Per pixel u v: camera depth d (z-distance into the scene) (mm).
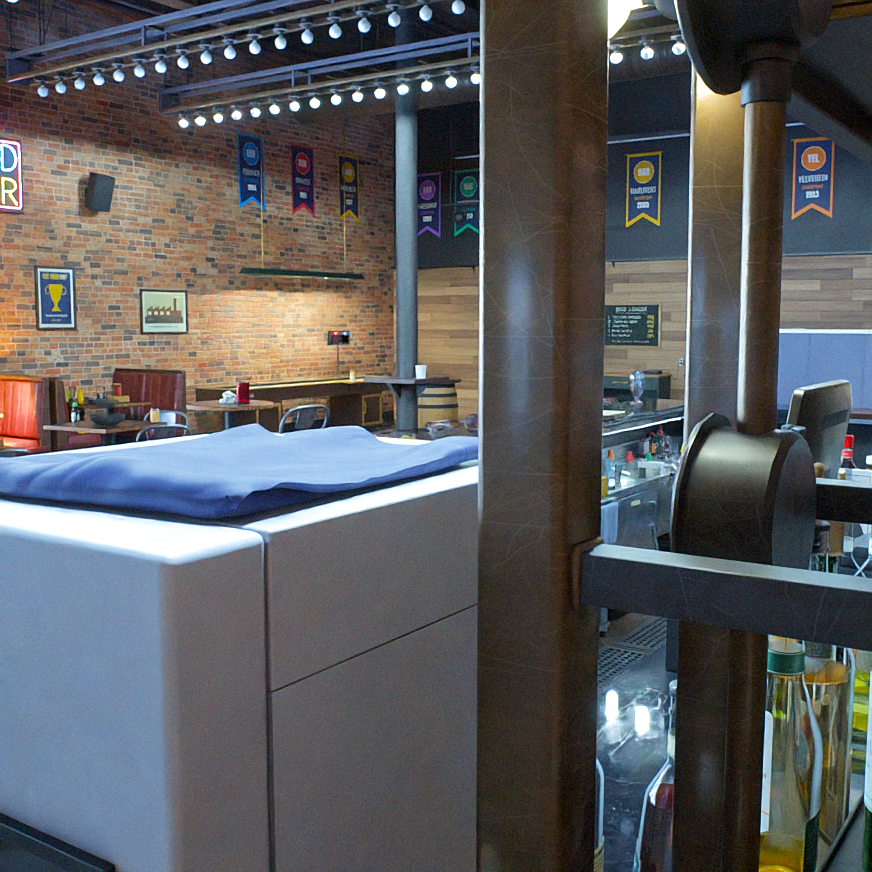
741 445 518
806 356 8947
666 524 6256
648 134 12810
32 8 11604
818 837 812
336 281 16357
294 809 504
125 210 12863
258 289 14911
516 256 420
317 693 514
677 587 405
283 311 15378
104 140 12535
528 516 427
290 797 501
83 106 12254
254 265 14813
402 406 11134
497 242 424
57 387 10796
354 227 16652
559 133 406
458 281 16889
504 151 419
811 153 13649
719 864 654
